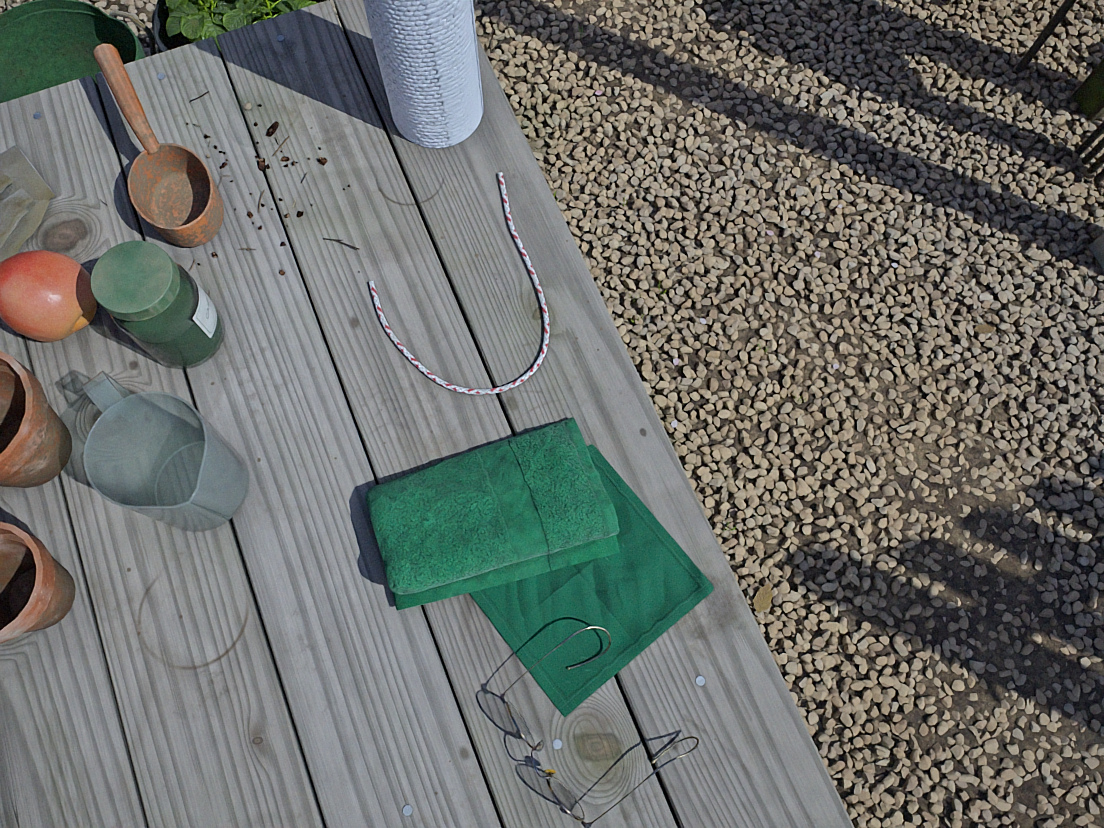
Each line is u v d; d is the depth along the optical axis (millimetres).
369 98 864
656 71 1912
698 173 1854
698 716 688
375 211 824
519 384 772
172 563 721
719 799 669
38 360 775
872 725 1504
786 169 1846
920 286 1776
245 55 878
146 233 815
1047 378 1704
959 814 1457
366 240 815
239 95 863
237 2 1486
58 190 829
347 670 696
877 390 1698
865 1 1978
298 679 694
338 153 844
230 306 793
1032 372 1702
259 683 693
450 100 787
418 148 846
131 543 726
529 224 821
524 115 1896
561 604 712
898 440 1658
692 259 1795
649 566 722
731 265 1784
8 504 735
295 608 711
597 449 753
